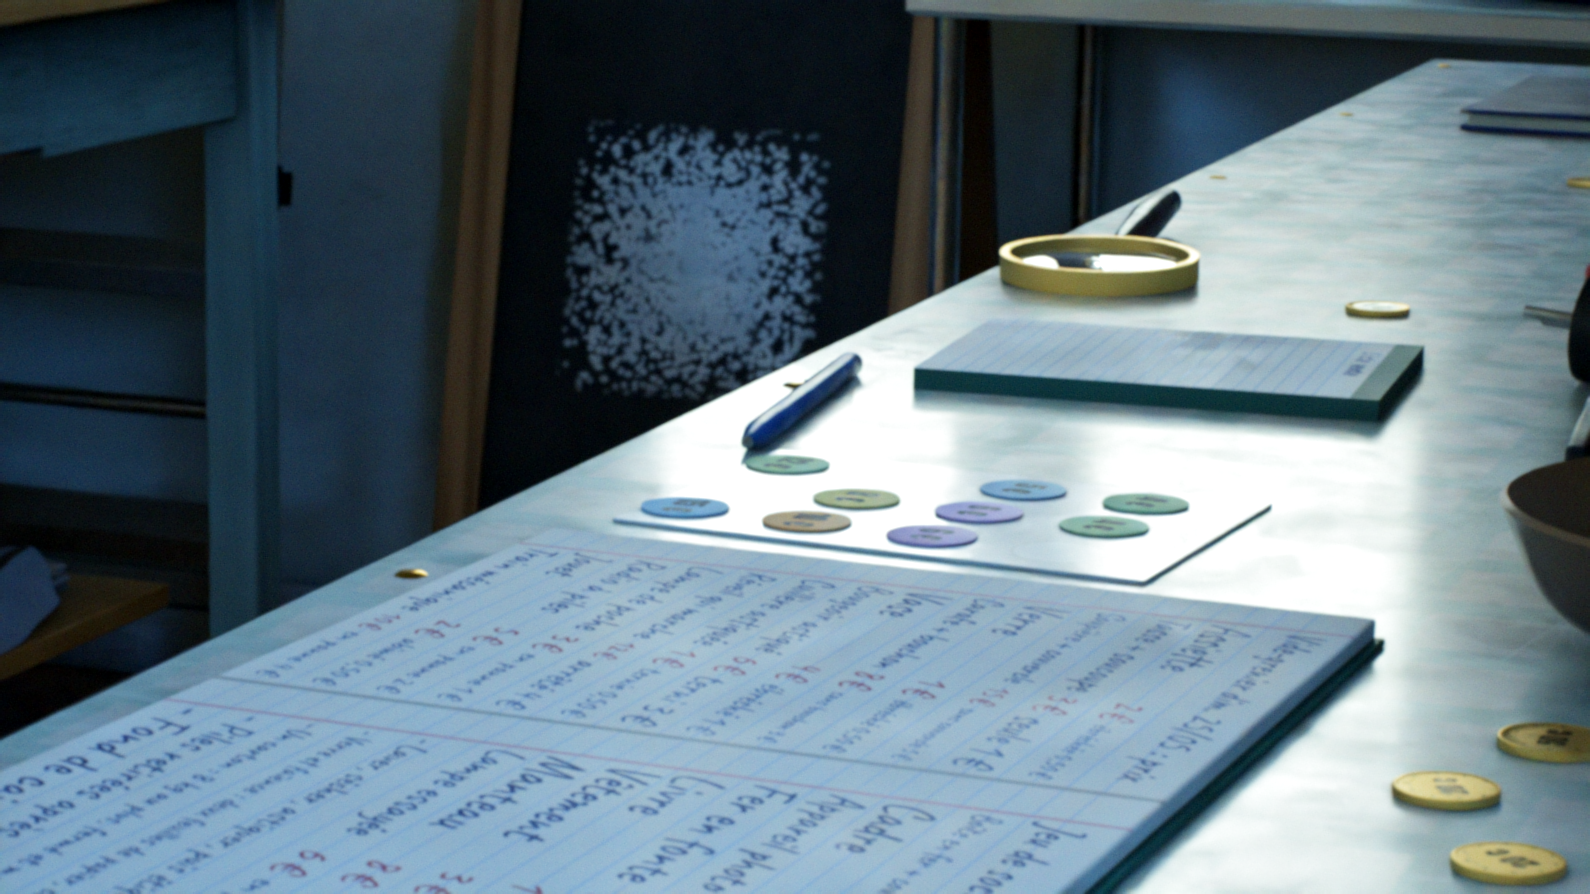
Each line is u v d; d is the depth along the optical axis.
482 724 0.808
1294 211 1.658
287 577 3.695
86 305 3.716
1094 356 1.256
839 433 1.158
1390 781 0.803
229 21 3.023
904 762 0.785
